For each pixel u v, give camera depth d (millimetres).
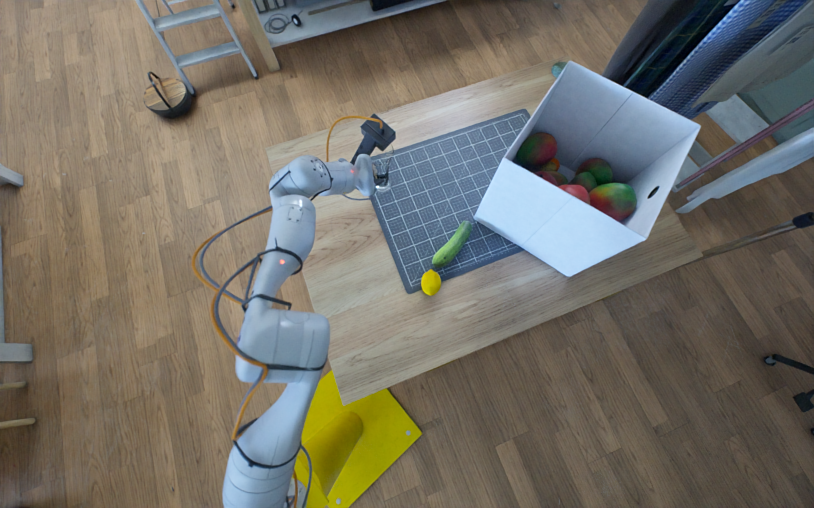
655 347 1782
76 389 1675
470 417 1666
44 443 1601
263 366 389
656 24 1001
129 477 1566
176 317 1788
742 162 2134
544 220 802
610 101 806
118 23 2397
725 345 1791
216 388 1686
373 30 2416
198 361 1723
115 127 2136
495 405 1684
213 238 545
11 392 1666
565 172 1055
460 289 945
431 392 1697
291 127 2158
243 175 2048
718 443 1649
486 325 916
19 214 1949
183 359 1725
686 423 1673
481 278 955
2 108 2165
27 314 1780
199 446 1608
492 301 936
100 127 2134
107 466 1577
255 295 431
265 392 1685
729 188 1056
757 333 1813
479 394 1698
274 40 2140
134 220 1949
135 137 2116
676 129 770
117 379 1691
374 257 969
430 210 1013
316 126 2163
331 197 1024
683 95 1110
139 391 1676
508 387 1710
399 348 894
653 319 1826
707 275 1906
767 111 2142
